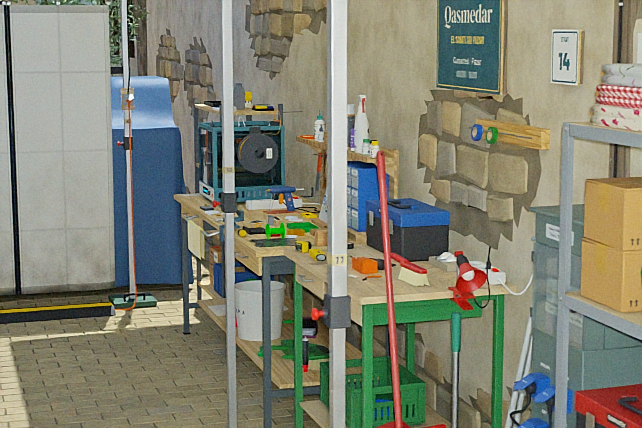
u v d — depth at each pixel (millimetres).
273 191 6018
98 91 7289
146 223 7813
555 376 3542
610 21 3759
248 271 7358
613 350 3410
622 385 3436
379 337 5913
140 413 5402
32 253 7326
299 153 7074
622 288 2926
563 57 4005
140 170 7763
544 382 3568
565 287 3172
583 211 3523
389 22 5560
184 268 6724
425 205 4851
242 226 5496
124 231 7779
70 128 7278
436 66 5015
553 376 3553
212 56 9095
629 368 3435
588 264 3072
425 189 5256
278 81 7420
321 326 6171
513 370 4523
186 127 10207
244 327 5898
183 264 6719
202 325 6984
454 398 3784
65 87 7236
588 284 3077
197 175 7517
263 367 5123
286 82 7241
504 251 4563
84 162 7325
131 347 6520
